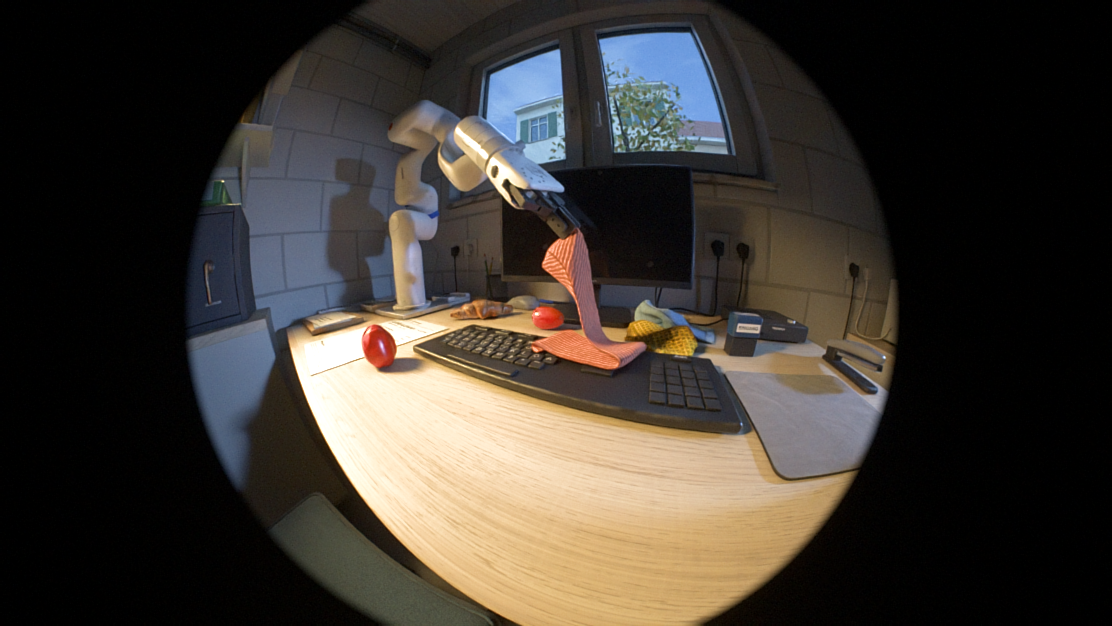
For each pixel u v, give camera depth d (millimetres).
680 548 59
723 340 347
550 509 99
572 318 489
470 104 809
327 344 326
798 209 352
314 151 509
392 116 796
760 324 247
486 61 707
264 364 294
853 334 275
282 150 371
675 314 401
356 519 406
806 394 136
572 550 72
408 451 135
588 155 683
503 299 803
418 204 589
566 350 289
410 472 116
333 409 160
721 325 440
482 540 76
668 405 171
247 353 249
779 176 358
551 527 87
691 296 582
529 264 586
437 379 252
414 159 512
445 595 122
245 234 287
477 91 775
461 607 108
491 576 55
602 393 201
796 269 397
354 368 255
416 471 118
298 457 332
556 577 56
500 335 375
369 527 398
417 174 537
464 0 405
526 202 272
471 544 73
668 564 52
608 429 170
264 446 239
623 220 474
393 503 87
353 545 143
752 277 480
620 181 454
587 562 64
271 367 314
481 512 95
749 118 379
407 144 470
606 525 85
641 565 56
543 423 183
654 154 570
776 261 430
